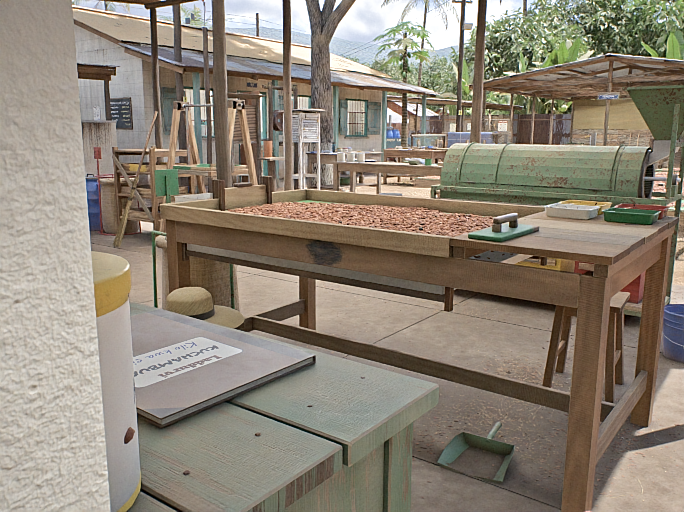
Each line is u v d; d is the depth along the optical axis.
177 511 0.449
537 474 2.195
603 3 41.825
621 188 3.798
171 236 2.771
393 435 0.597
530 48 33.771
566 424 2.571
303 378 0.676
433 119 30.241
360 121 19.151
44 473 0.134
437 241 1.959
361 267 2.171
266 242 2.428
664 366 3.214
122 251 6.175
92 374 0.141
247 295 4.554
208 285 3.272
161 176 3.089
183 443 0.537
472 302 4.399
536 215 2.457
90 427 0.142
